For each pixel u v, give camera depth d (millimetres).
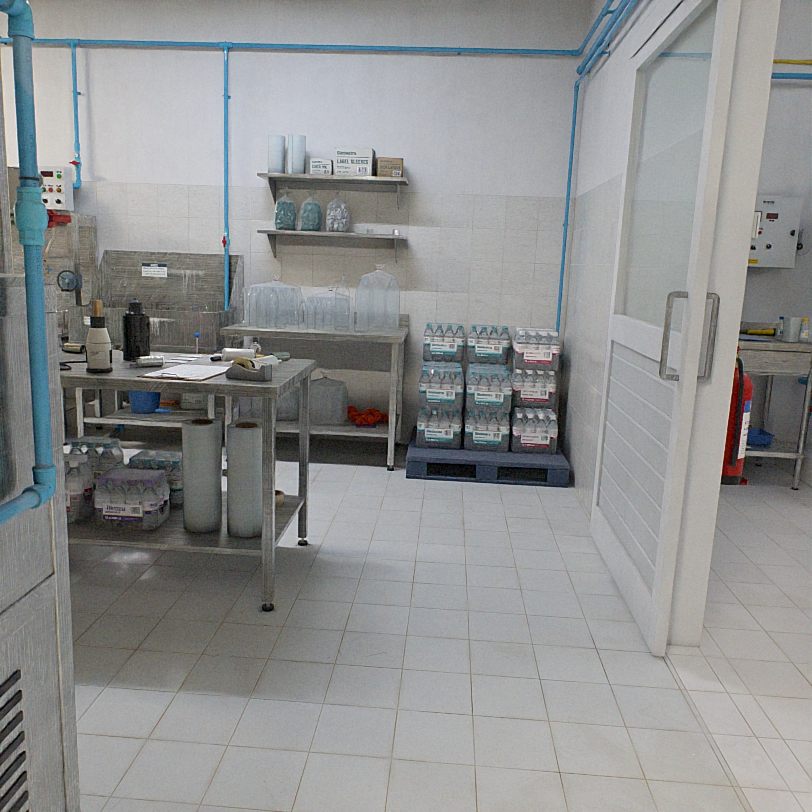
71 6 4652
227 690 2086
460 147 4645
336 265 4832
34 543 1054
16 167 4516
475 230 4730
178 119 4733
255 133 4716
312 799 1678
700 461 2319
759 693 2178
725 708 2095
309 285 4868
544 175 4640
